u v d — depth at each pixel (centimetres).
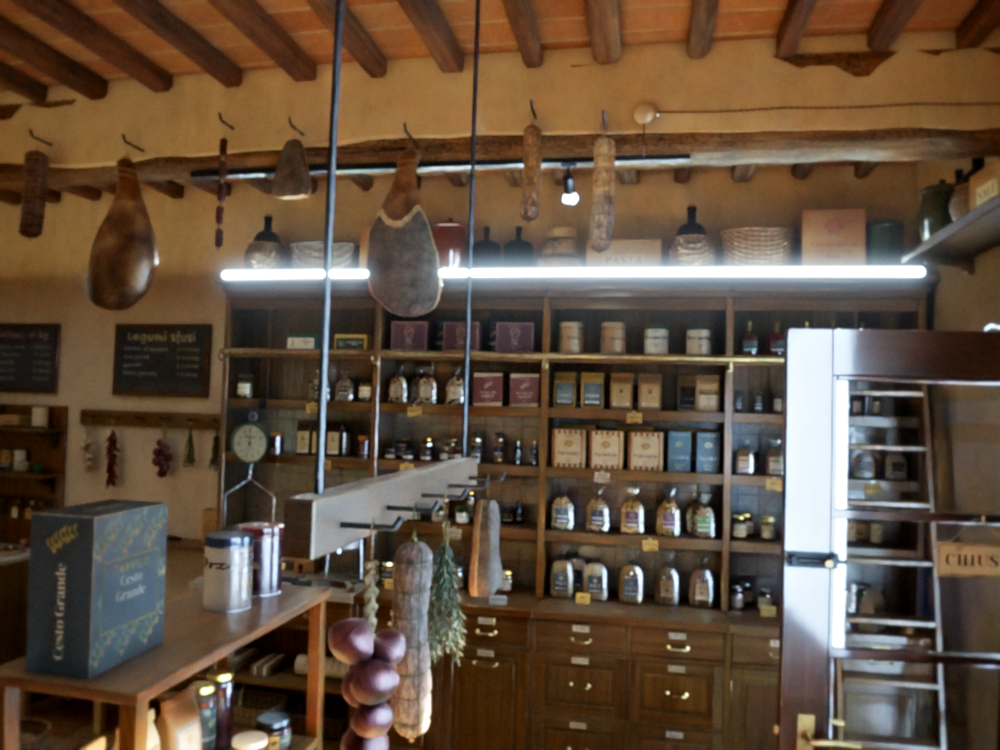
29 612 131.0
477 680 365.7
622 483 401.9
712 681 345.4
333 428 414.1
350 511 109.6
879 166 386.5
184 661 139.9
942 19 241.4
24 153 315.8
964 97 245.8
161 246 464.2
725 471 366.5
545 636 360.2
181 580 449.8
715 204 401.5
